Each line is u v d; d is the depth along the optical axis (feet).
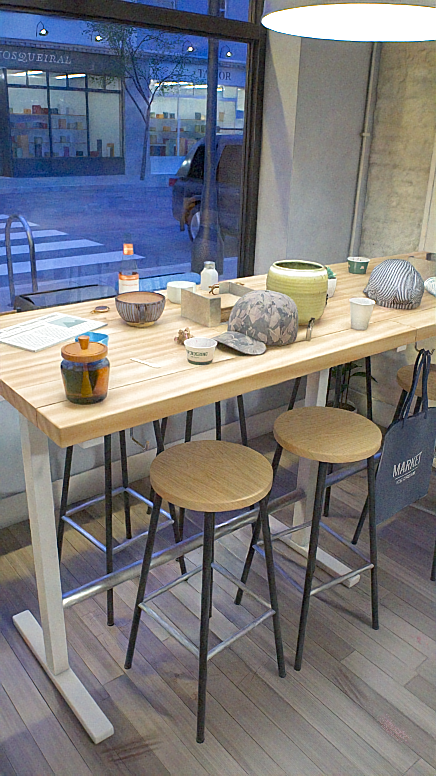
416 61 9.737
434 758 5.484
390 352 11.482
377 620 6.927
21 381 4.451
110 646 6.631
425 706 6.013
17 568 7.753
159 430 6.852
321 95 9.665
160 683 6.200
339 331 5.830
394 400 11.633
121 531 8.557
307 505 7.916
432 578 7.764
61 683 5.994
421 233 10.313
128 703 5.962
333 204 10.652
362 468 8.534
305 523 7.312
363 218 11.273
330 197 10.548
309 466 7.681
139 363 4.863
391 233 10.858
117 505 9.142
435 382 7.446
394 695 6.133
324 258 10.956
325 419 6.388
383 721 5.847
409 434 6.784
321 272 5.742
